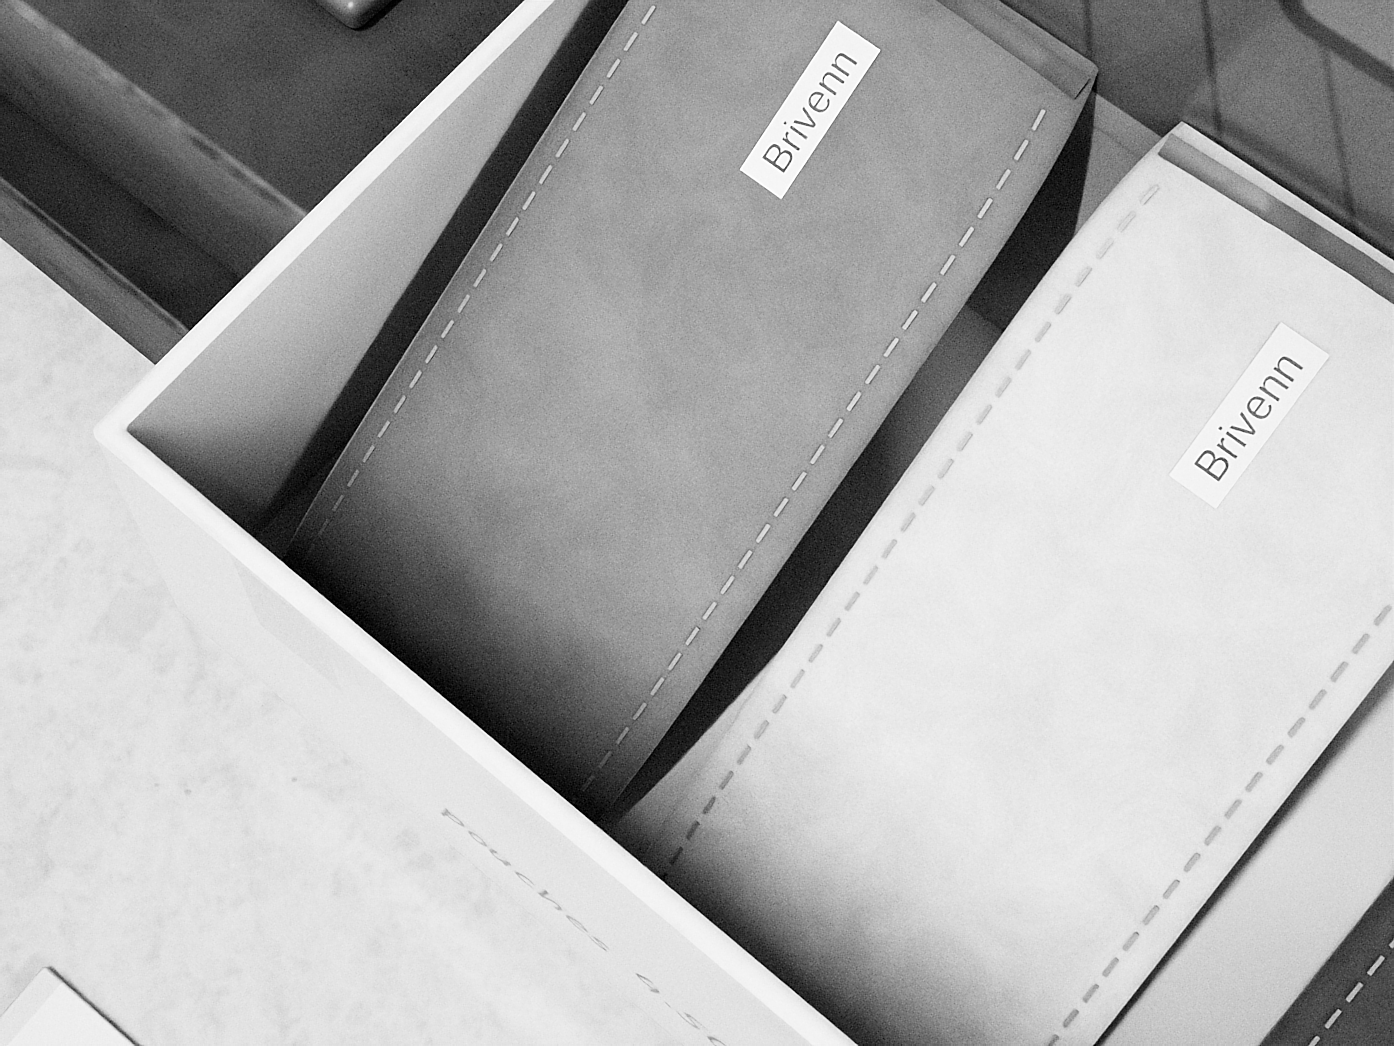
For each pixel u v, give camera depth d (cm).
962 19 36.0
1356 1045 34.2
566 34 39.3
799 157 36.9
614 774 38.5
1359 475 33.9
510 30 37.5
